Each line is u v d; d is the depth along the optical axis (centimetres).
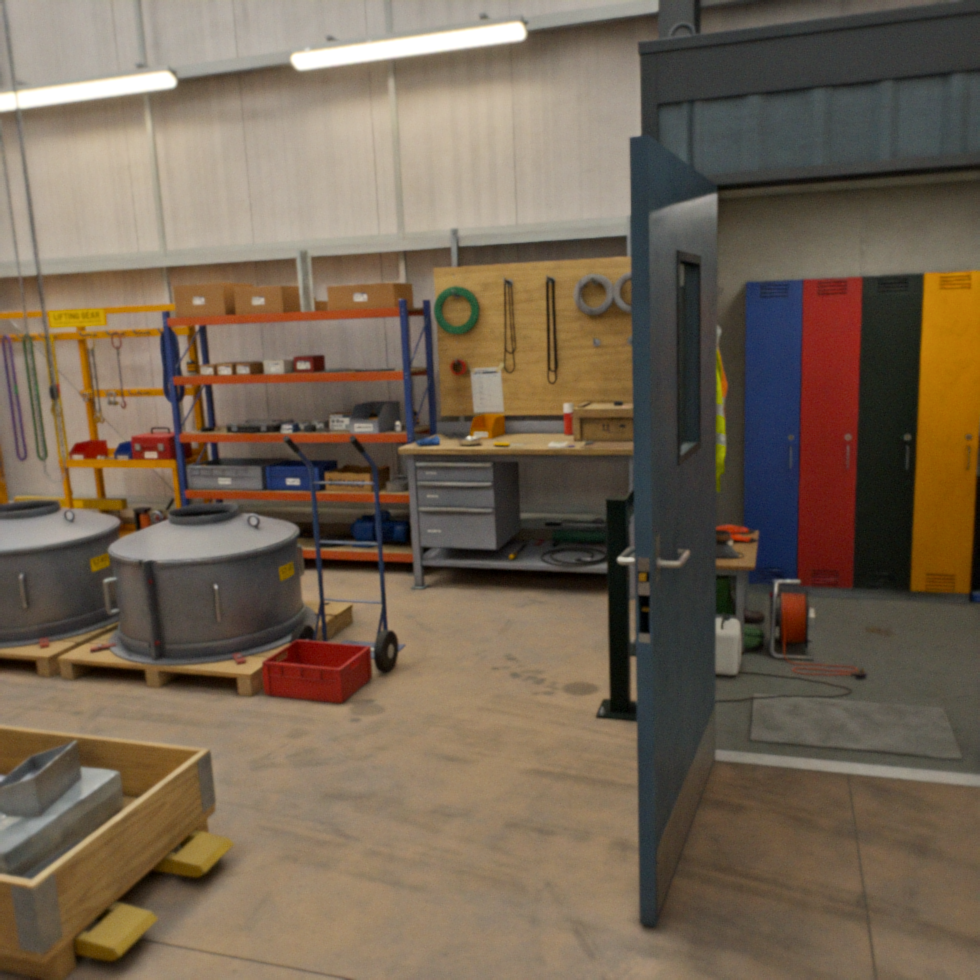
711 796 319.0
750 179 302.5
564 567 552.3
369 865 286.8
